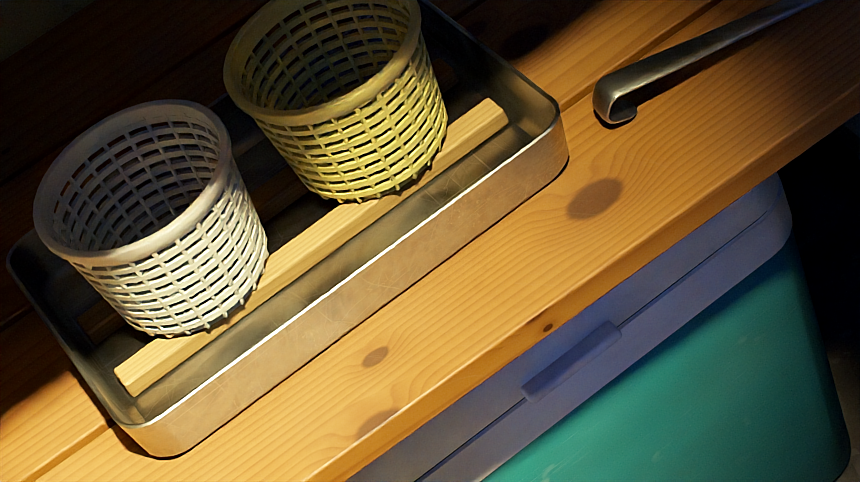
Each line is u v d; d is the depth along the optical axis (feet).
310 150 3.512
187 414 3.369
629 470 4.107
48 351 3.746
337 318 3.446
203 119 3.526
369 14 3.691
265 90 3.681
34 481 3.526
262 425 3.421
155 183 3.692
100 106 4.219
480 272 3.487
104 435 3.541
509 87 3.685
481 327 3.397
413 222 3.619
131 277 3.404
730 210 3.848
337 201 3.732
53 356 3.732
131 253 3.333
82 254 3.362
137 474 3.447
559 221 3.504
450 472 3.794
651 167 3.514
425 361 3.389
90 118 4.204
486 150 3.682
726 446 4.251
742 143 3.476
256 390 3.435
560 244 3.465
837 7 3.626
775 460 4.381
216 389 3.374
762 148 3.450
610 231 3.443
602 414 3.959
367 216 3.634
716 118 3.541
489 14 3.968
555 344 3.775
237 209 3.468
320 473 3.311
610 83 3.565
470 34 3.734
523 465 3.908
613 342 3.796
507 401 3.782
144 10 4.406
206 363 3.560
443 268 3.526
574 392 3.869
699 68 3.645
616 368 3.900
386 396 3.366
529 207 3.554
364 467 3.360
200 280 3.454
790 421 4.333
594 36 3.809
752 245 3.930
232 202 3.446
